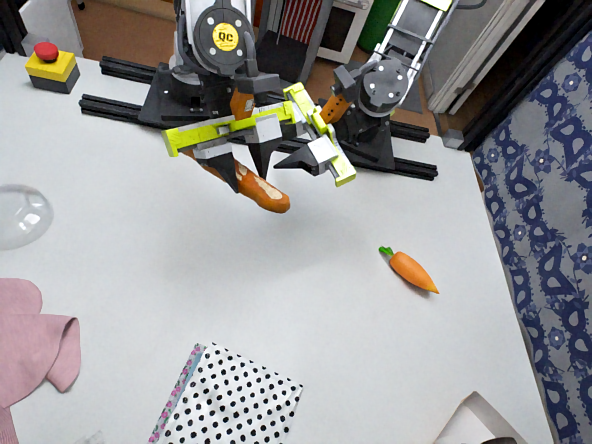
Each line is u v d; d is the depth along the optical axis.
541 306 0.707
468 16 2.312
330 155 0.531
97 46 2.132
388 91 0.489
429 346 0.674
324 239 0.740
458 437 0.603
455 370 0.662
